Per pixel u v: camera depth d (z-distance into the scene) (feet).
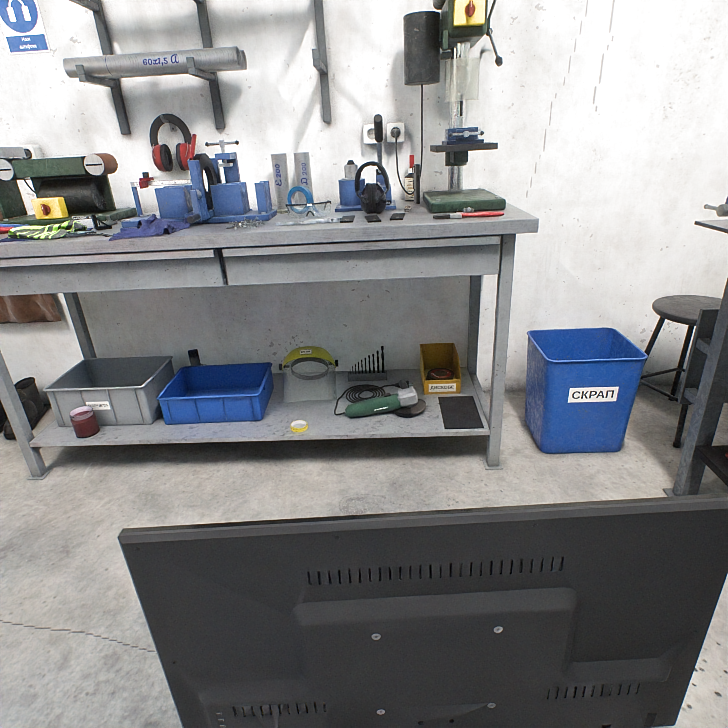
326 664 2.719
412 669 2.755
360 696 2.843
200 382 7.059
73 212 6.372
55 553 5.069
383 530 2.424
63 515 5.602
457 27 4.901
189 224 5.255
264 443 6.741
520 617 2.601
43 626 4.285
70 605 4.471
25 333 7.642
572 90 6.031
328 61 5.990
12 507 5.779
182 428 6.196
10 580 4.774
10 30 5.959
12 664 3.977
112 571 4.810
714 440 6.257
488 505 5.383
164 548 2.437
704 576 2.610
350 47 5.922
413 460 6.206
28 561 4.988
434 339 7.456
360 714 2.913
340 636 2.628
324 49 5.869
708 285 6.975
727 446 4.905
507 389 7.768
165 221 5.071
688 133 6.185
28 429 6.080
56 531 5.368
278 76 6.074
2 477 6.338
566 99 6.074
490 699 2.885
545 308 7.196
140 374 7.054
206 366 6.954
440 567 2.598
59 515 5.605
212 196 5.419
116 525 5.404
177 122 6.166
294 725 2.942
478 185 6.523
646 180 6.429
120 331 7.574
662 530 2.468
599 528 2.453
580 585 2.615
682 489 5.187
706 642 3.839
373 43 5.897
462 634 2.645
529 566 2.548
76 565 4.905
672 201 6.525
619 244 6.780
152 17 5.862
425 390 6.646
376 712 2.909
